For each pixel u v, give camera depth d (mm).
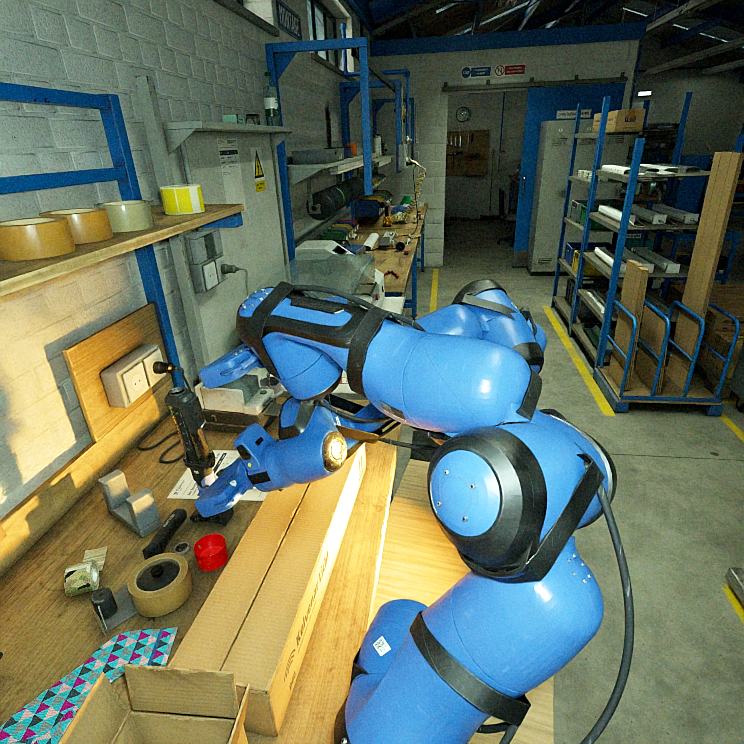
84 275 1303
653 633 1791
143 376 1363
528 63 5804
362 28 5339
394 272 3061
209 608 794
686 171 3333
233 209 1315
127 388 1298
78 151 1272
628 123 3769
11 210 1076
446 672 441
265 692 675
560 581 404
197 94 1861
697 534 2219
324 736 717
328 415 906
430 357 496
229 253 2033
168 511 1171
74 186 1258
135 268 1512
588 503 412
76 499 1209
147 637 869
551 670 416
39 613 926
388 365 528
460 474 385
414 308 4892
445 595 490
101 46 1344
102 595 895
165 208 1207
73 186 1255
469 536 385
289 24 2897
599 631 1804
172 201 1186
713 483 2532
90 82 1305
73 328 1265
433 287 6041
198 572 1000
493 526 369
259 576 849
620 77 5697
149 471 1319
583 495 409
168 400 965
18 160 1091
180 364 1789
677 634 1785
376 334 547
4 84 974
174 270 1731
